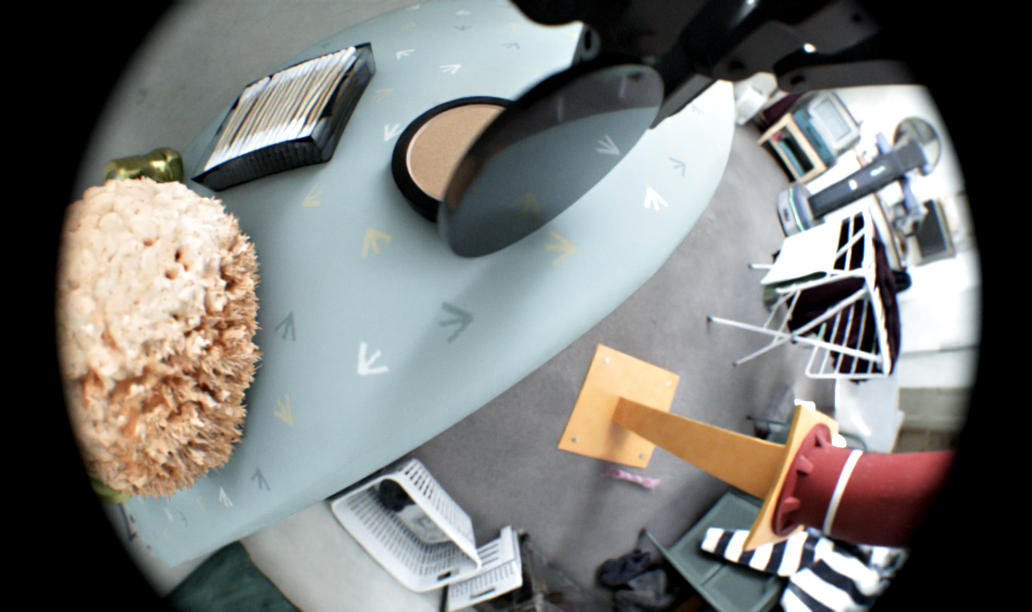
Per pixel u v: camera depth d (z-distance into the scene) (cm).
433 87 11.0
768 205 127.3
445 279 9.4
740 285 110.9
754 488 27.0
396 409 8.5
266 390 7.8
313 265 8.9
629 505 87.7
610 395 93.7
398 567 56.5
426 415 8.6
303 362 8.3
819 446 19.4
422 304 9.2
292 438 7.6
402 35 12.0
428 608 51.0
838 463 14.5
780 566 27.9
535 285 9.7
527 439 89.4
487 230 6.5
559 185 6.8
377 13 14.0
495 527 81.7
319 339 8.5
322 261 9.0
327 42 11.6
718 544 53.4
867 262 29.3
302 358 8.3
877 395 49.3
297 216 9.2
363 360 8.6
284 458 7.4
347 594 34.8
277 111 7.6
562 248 10.1
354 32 12.0
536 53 12.4
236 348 6.4
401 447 8.4
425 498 65.5
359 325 8.8
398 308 9.1
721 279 109.6
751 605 24.6
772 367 106.2
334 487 7.7
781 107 108.5
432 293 9.3
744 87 107.4
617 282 10.1
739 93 114.5
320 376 8.3
